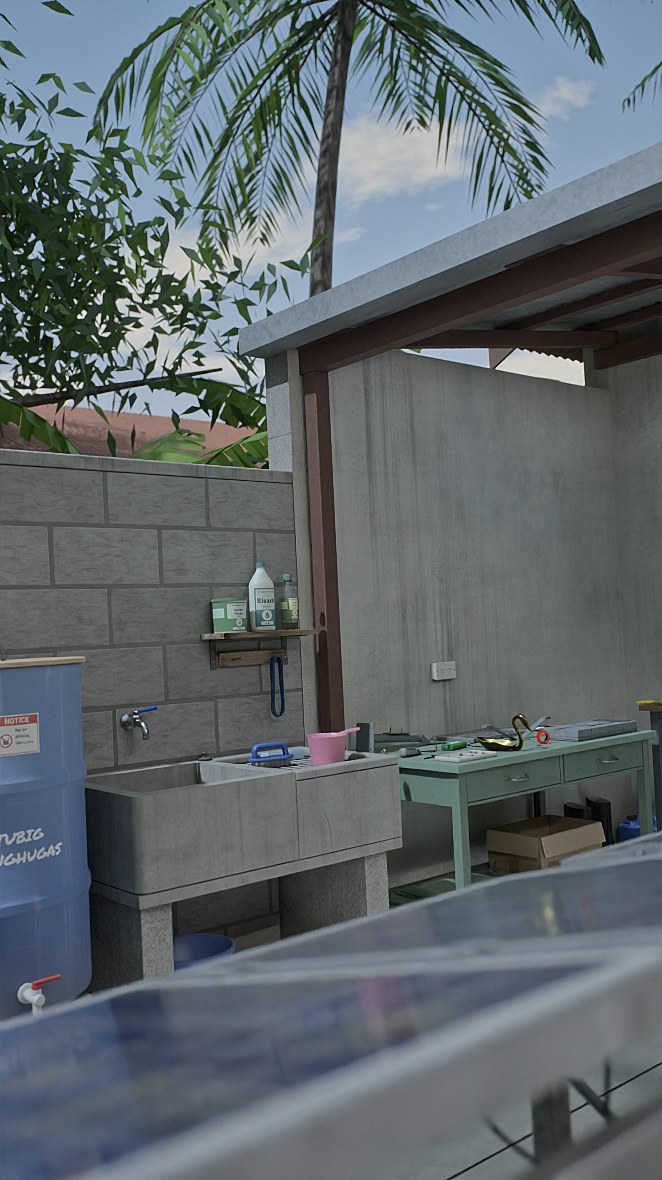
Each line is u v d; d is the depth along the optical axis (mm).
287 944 1134
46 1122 482
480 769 3578
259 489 3843
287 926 3745
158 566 3548
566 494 5032
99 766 3364
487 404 4695
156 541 3549
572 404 5105
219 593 3701
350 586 4102
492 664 4615
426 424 4433
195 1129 407
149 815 2853
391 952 849
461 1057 433
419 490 4382
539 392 4943
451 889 3940
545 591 4885
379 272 3378
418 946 849
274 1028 604
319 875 3598
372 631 4163
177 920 3517
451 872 4251
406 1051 464
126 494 3485
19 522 3238
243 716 3737
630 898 856
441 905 1198
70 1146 425
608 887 984
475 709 4527
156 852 2860
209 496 3698
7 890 2536
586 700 5039
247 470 3806
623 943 640
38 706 2619
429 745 4124
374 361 4257
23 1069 659
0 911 2518
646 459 5148
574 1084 1396
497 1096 438
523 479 4828
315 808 3228
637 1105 539
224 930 3635
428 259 3204
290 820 3163
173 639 3569
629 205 2716
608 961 580
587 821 4403
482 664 4573
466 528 4557
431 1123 414
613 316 5118
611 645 5197
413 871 4232
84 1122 464
